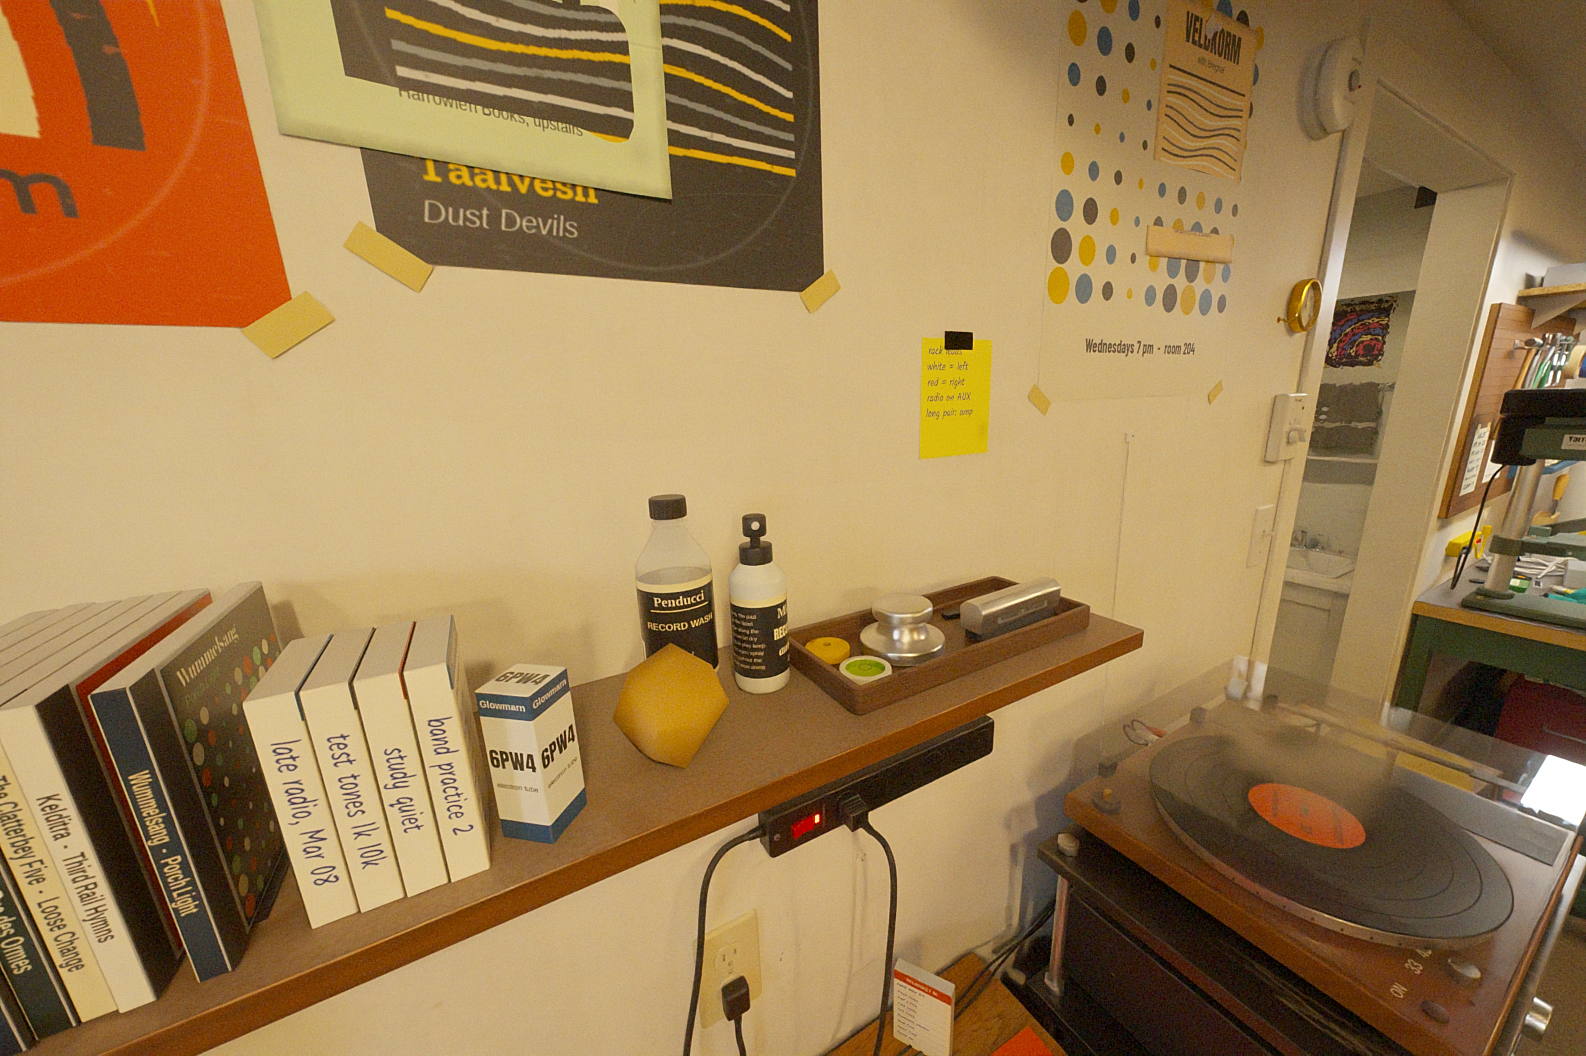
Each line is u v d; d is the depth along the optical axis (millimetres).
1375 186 1949
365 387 343
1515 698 1956
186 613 274
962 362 584
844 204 482
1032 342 633
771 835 542
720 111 415
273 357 318
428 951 245
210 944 216
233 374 313
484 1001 458
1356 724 961
